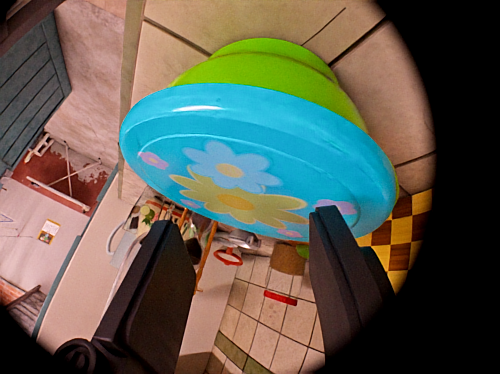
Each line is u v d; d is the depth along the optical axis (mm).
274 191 87
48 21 1202
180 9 110
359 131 55
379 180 57
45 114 1758
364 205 71
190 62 141
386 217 73
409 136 121
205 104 60
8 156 1495
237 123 58
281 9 93
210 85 61
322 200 79
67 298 663
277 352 510
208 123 63
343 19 85
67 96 1960
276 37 106
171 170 109
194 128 68
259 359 546
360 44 92
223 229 603
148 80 171
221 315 821
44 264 3198
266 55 80
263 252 719
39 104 1602
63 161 3812
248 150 68
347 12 82
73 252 800
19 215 3281
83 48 1434
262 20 101
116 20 1141
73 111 2417
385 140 134
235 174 86
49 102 1730
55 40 1377
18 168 3490
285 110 53
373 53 92
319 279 53
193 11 109
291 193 83
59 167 3755
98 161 3938
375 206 68
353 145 53
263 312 640
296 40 103
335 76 105
